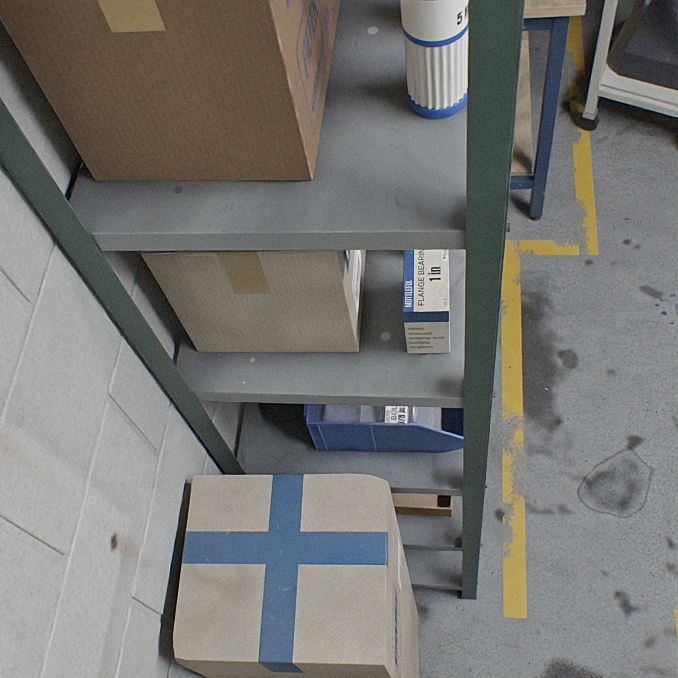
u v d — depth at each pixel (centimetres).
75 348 92.0
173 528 123.8
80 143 83.1
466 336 95.8
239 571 118.5
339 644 111.7
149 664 115.3
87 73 74.4
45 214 82.1
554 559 222.1
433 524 180.7
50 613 87.4
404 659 151.9
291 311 108.5
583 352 250.5
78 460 93.2
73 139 82.6
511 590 219.6
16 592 80.7
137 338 104.1
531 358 251.9
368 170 83.9
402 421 148.3
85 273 91.3
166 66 72.6
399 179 82.8
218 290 105.3
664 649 207.8
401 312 119.5
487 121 65.3
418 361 115.2
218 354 120.3
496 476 235.5
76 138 82.5
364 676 121.1
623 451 233.9
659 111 268.3
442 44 77.5
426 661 214.1
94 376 96.8
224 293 105.8
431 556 215.1
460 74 82.3
